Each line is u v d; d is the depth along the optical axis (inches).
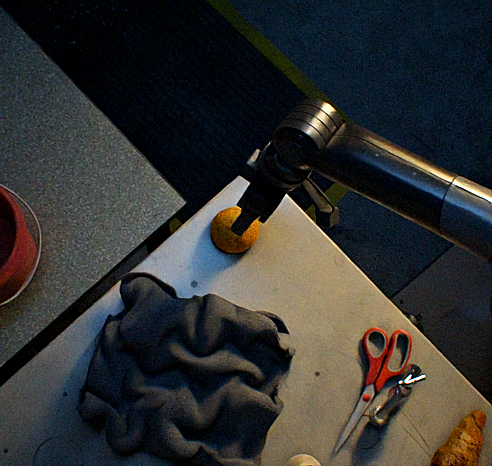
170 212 56.54
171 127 94.81
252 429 49.39
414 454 50.85
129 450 48.67
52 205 56.24
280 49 97.70
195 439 49.71
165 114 95.10
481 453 51.06
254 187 44.93
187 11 97.93
